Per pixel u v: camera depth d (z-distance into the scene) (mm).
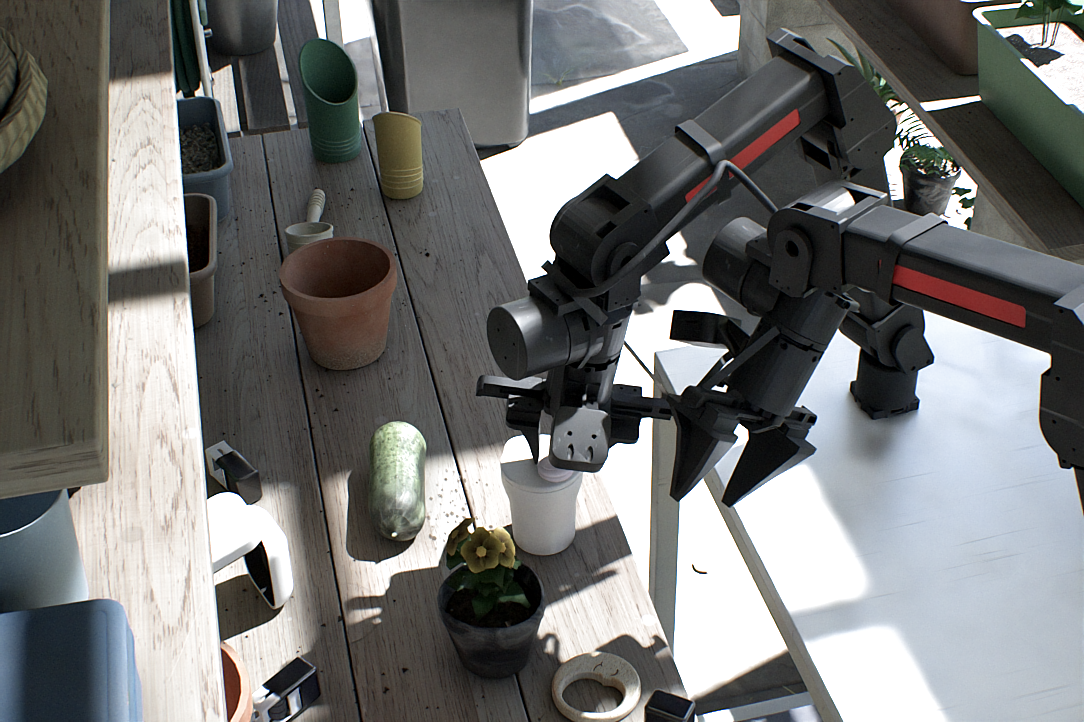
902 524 1459
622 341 1308
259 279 1849
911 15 3142
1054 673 1306
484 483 1551
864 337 1517
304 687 1309
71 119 634
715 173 1241
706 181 1263
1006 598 1378
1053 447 1050
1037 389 1613
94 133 624
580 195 1265
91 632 761
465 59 3515
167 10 1485
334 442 1607
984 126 2849
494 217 1944
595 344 1278
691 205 1240
